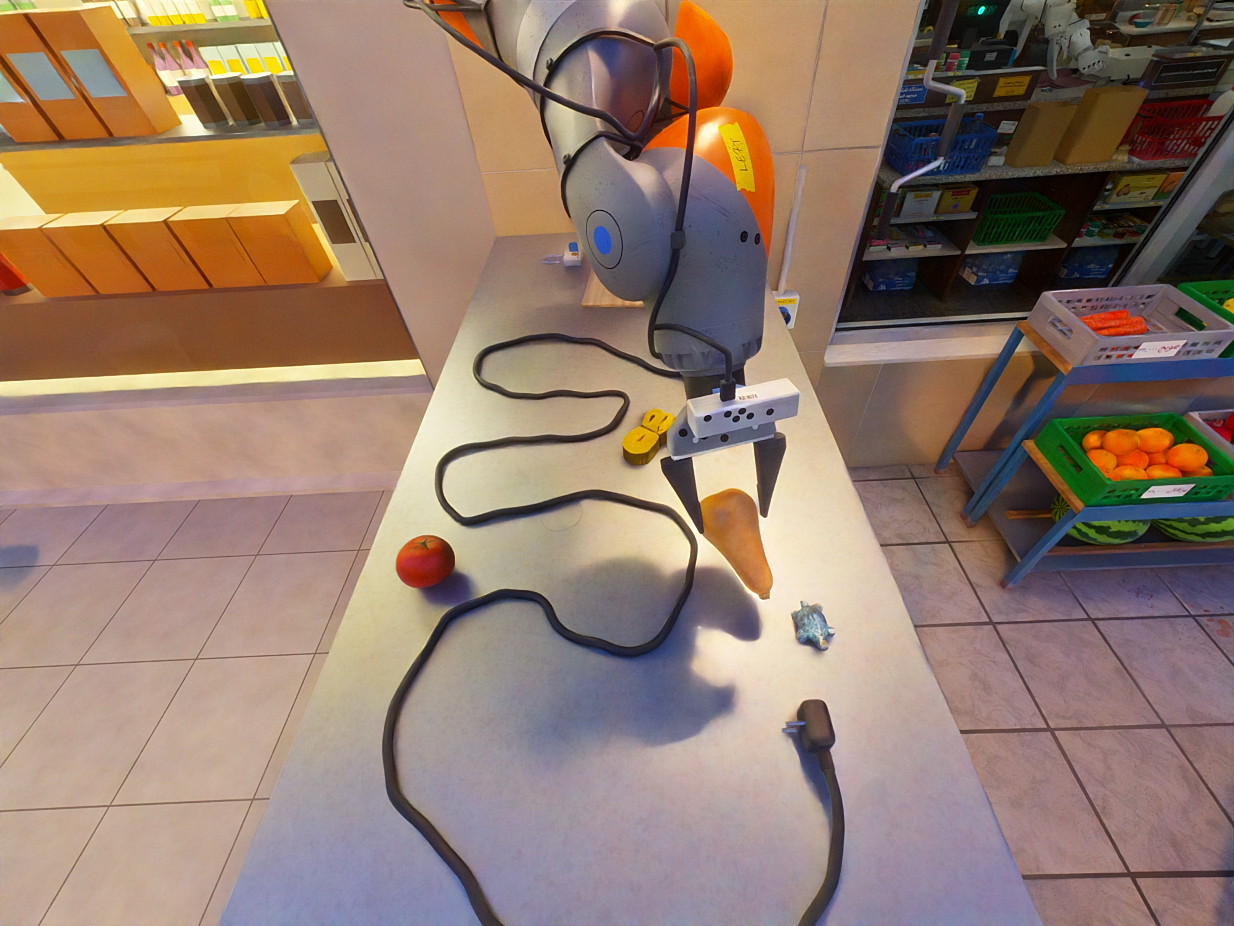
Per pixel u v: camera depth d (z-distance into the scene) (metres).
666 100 0.786
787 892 0.403
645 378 0.871
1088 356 1.363
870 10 1.062
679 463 0.492
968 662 1.545
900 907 0.394
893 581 0.583
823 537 0.629
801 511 0.658
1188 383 1.814
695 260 0.385
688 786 0.455
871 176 1.294
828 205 1.343
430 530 0.669
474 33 0.492
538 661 0.541
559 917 0.400
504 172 1.271
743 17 1.065
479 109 1.173
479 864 0.425
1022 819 1.277
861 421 1.917
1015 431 1.972
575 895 0.409
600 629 0.562
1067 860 1.220
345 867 0.429
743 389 0.420
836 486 0.684
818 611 0.544
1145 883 1.187
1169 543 1.640
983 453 1.972
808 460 0.719
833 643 0.537
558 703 0.510
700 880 0.411
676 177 0.365
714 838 0.429
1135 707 1.438
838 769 0.459
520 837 0.437
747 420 0.415
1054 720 1.425
